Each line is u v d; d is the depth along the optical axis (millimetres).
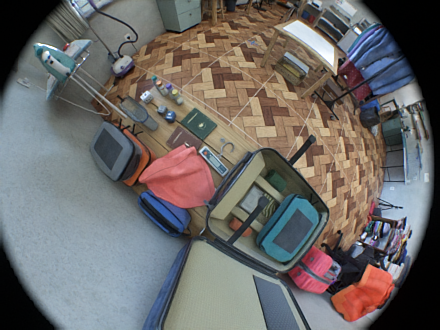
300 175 389
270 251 393
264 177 501
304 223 393
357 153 1030
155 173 441
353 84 538
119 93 1054
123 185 498
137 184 469
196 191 500
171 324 79
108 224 262
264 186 469
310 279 400
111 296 101
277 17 1179
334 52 529
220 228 464
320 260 434
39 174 117
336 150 1028
